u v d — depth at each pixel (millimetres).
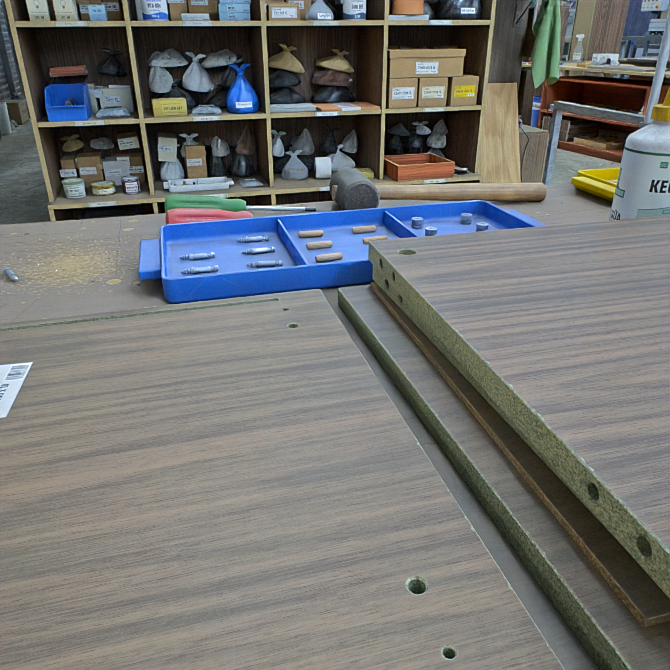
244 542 276
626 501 241
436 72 2745
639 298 422
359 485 310
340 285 593
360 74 2964
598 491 254
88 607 245
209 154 3004
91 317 494
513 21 3298
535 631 235
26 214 3766
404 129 3091
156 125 2881
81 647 230
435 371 413
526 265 482
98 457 332
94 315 498
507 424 349
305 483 312
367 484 311
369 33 2768
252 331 470
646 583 249
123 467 324
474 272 469
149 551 272
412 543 275
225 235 718
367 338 481
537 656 225
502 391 327
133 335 465
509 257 499
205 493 306
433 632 234
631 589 246
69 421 363
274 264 632
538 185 873
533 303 415
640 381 323
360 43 2907
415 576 259
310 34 2879
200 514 292
